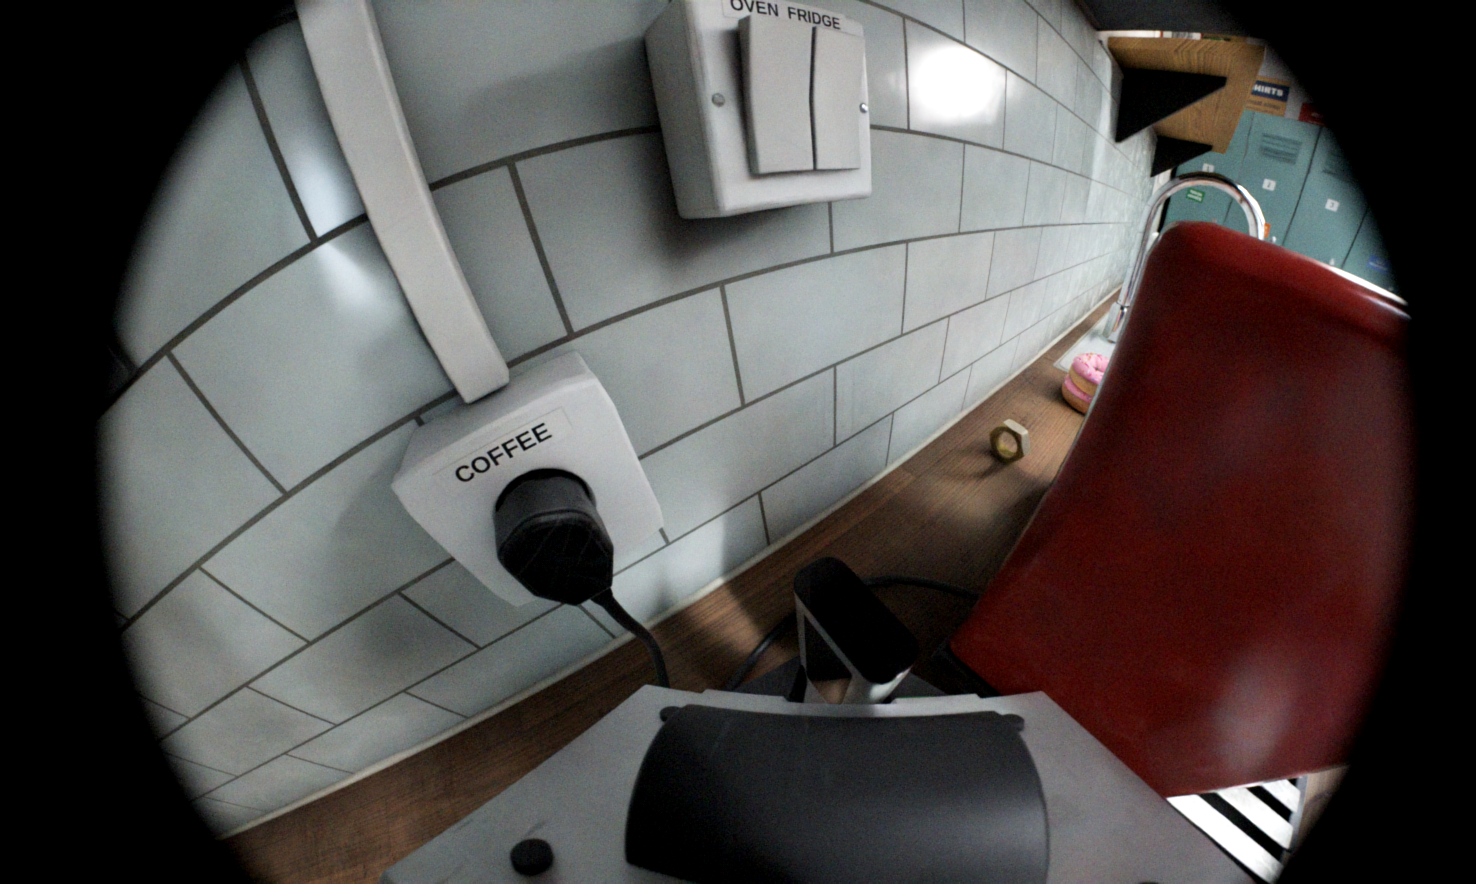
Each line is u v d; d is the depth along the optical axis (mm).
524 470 113
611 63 86
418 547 137
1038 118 223
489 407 113
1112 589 90
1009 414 412
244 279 51
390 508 121
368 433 103
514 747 197
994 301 335
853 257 202
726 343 186
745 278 172
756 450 242
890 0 110
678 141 105
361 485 109
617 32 79
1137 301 59
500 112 78
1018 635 137
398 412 109
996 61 164
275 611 93
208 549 64
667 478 211
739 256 163
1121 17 153
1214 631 59
